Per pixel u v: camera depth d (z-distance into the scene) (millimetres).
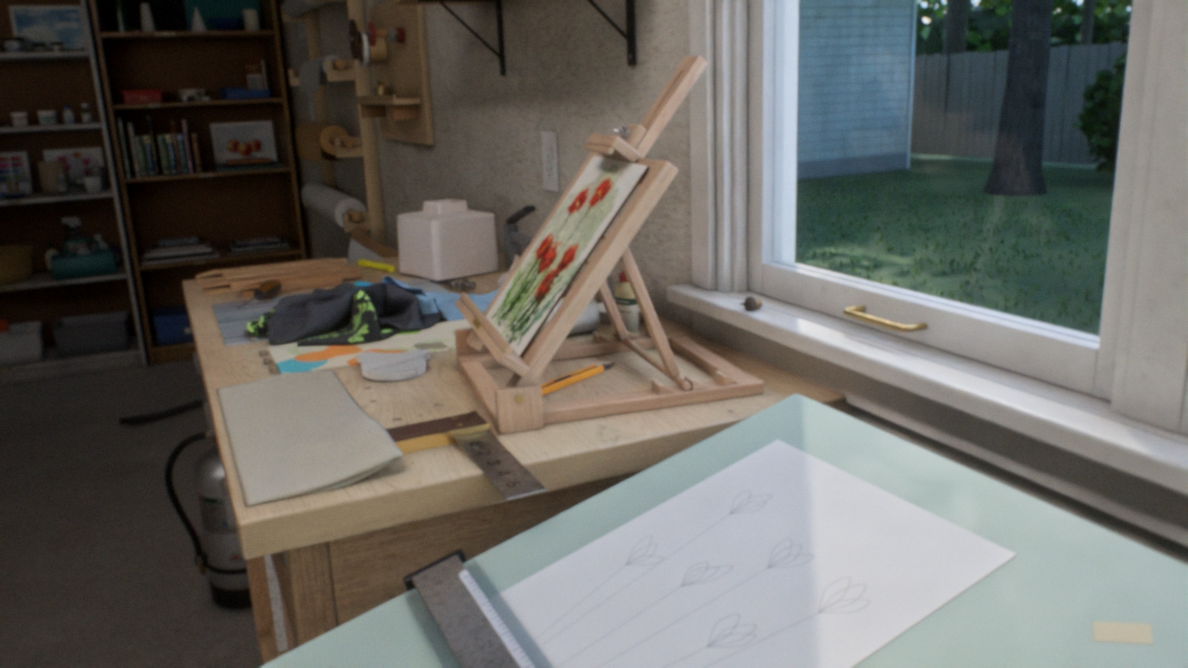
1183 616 593
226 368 1321
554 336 1026
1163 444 745
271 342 1428
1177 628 586
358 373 1271
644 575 787
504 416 1019
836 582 712
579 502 1030
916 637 639
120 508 3069
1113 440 758
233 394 1195
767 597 718
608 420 1054
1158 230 754
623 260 1063
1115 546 665
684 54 1343
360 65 3155
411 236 1893
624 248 1026
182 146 4596
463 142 2341
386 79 2896
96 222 4768
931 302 1037
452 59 2325
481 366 1230
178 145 4589
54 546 2822
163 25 4670
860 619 669
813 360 1151
